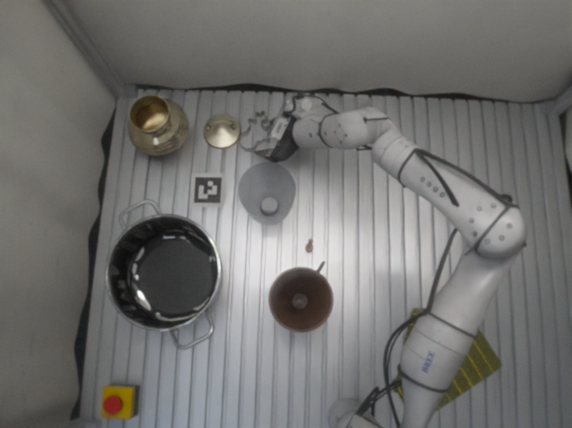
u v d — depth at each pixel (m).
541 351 1.020
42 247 0.848
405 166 0.735
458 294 0.683
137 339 1.020
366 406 0.765
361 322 1.033
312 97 0.956
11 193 0.756
